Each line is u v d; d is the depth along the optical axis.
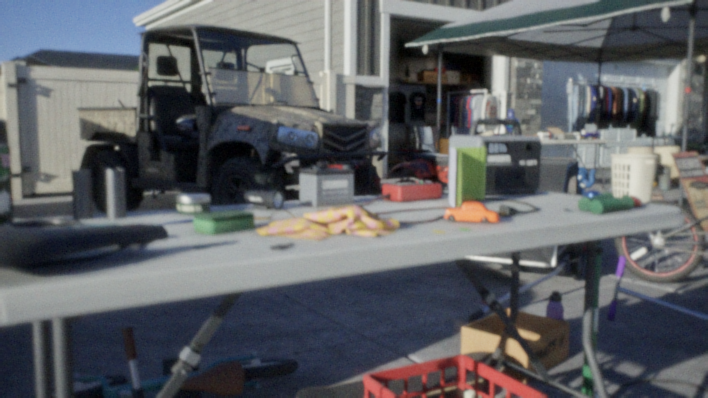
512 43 9.573
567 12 6.926
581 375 2.404
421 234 1.137
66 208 6.964
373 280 3.847
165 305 3.285
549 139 8.910
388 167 14.104
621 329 2.953
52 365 2.462
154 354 2.588
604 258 4.542
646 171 6.380
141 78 5.942
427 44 9.089
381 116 10.703
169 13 17.710
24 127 7.711
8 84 7.534
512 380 1.648
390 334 2.861
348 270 1.004
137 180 5.925
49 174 7.926
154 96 6.020
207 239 1.072
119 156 6.191
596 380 1.616
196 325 2.964
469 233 1.151
